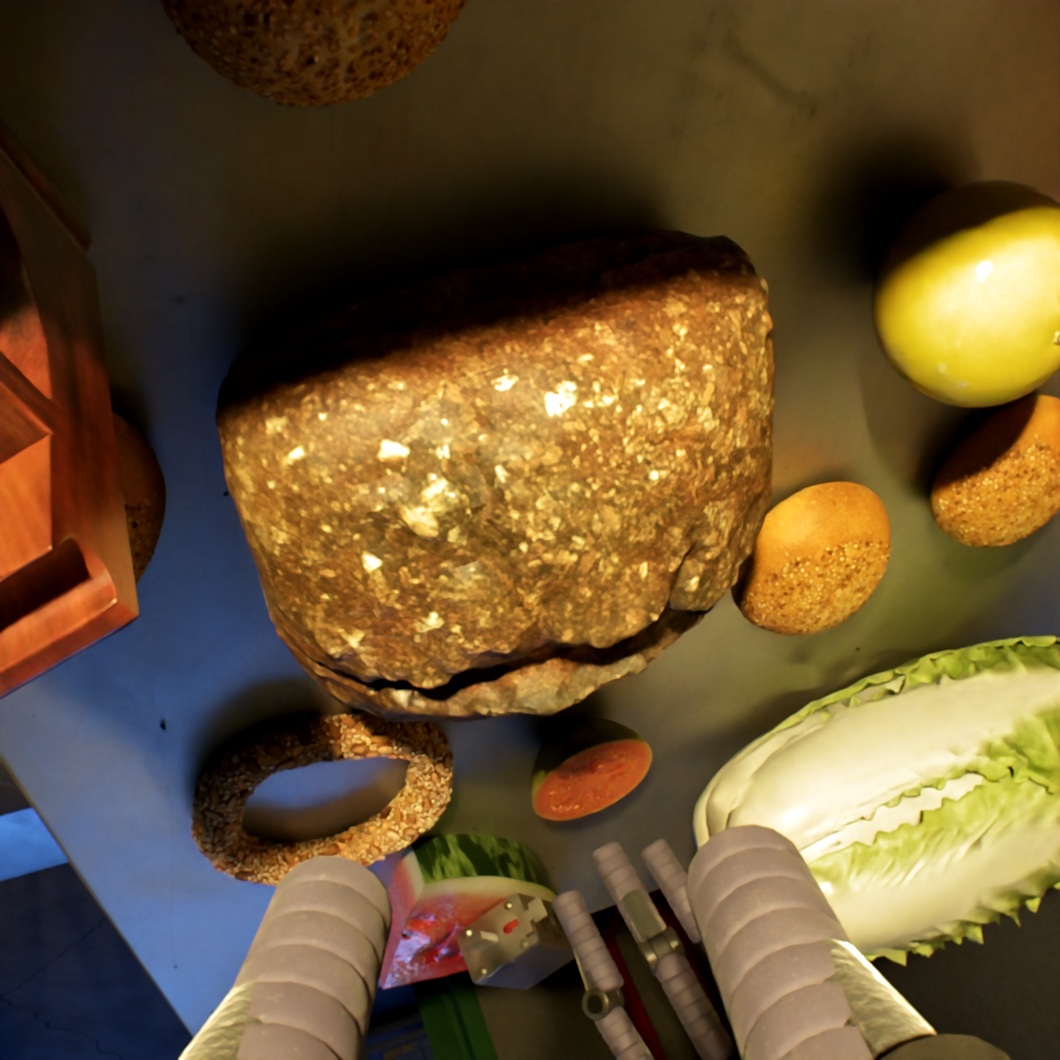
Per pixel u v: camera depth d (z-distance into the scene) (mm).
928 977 1019
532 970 544
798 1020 83
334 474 255
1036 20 298
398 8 201
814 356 370
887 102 302
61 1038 2468
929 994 1024
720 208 309
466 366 257
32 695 351
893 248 319
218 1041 84
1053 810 477
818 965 88
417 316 275
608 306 265
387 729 418
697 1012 394
